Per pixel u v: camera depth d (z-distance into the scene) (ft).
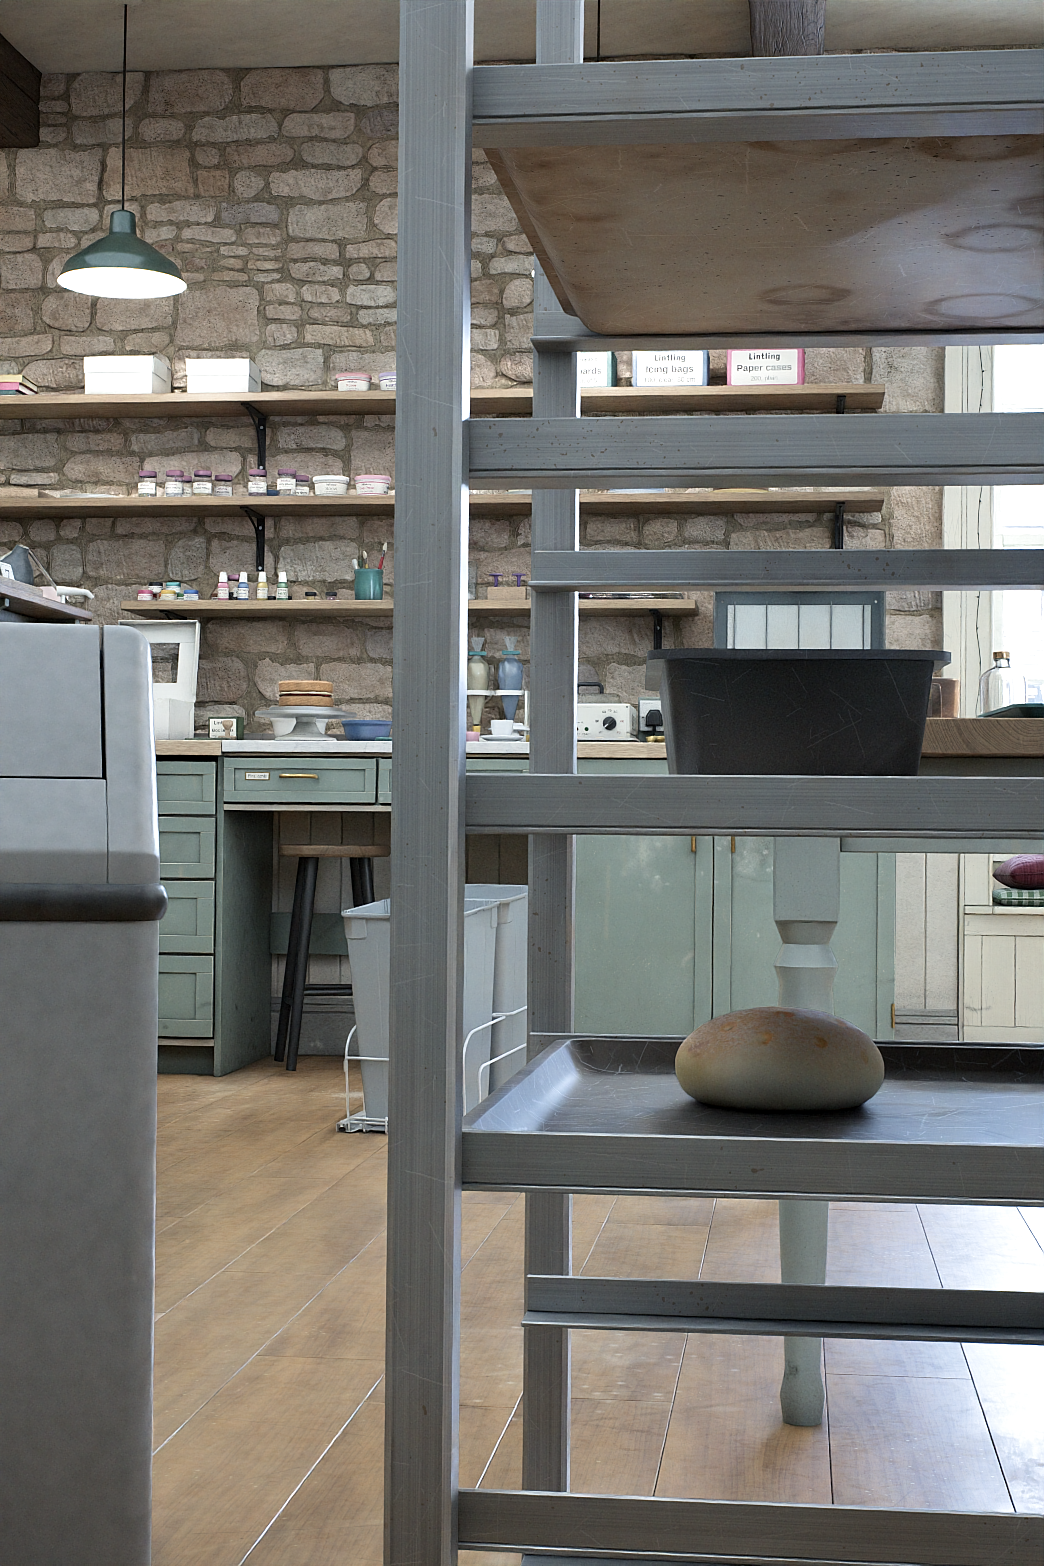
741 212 3.275
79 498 21.671
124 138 20.422
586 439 2.824
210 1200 13.428
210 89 22.475
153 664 22.430
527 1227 4.183
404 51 2.780
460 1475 7.776
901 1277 11.303
